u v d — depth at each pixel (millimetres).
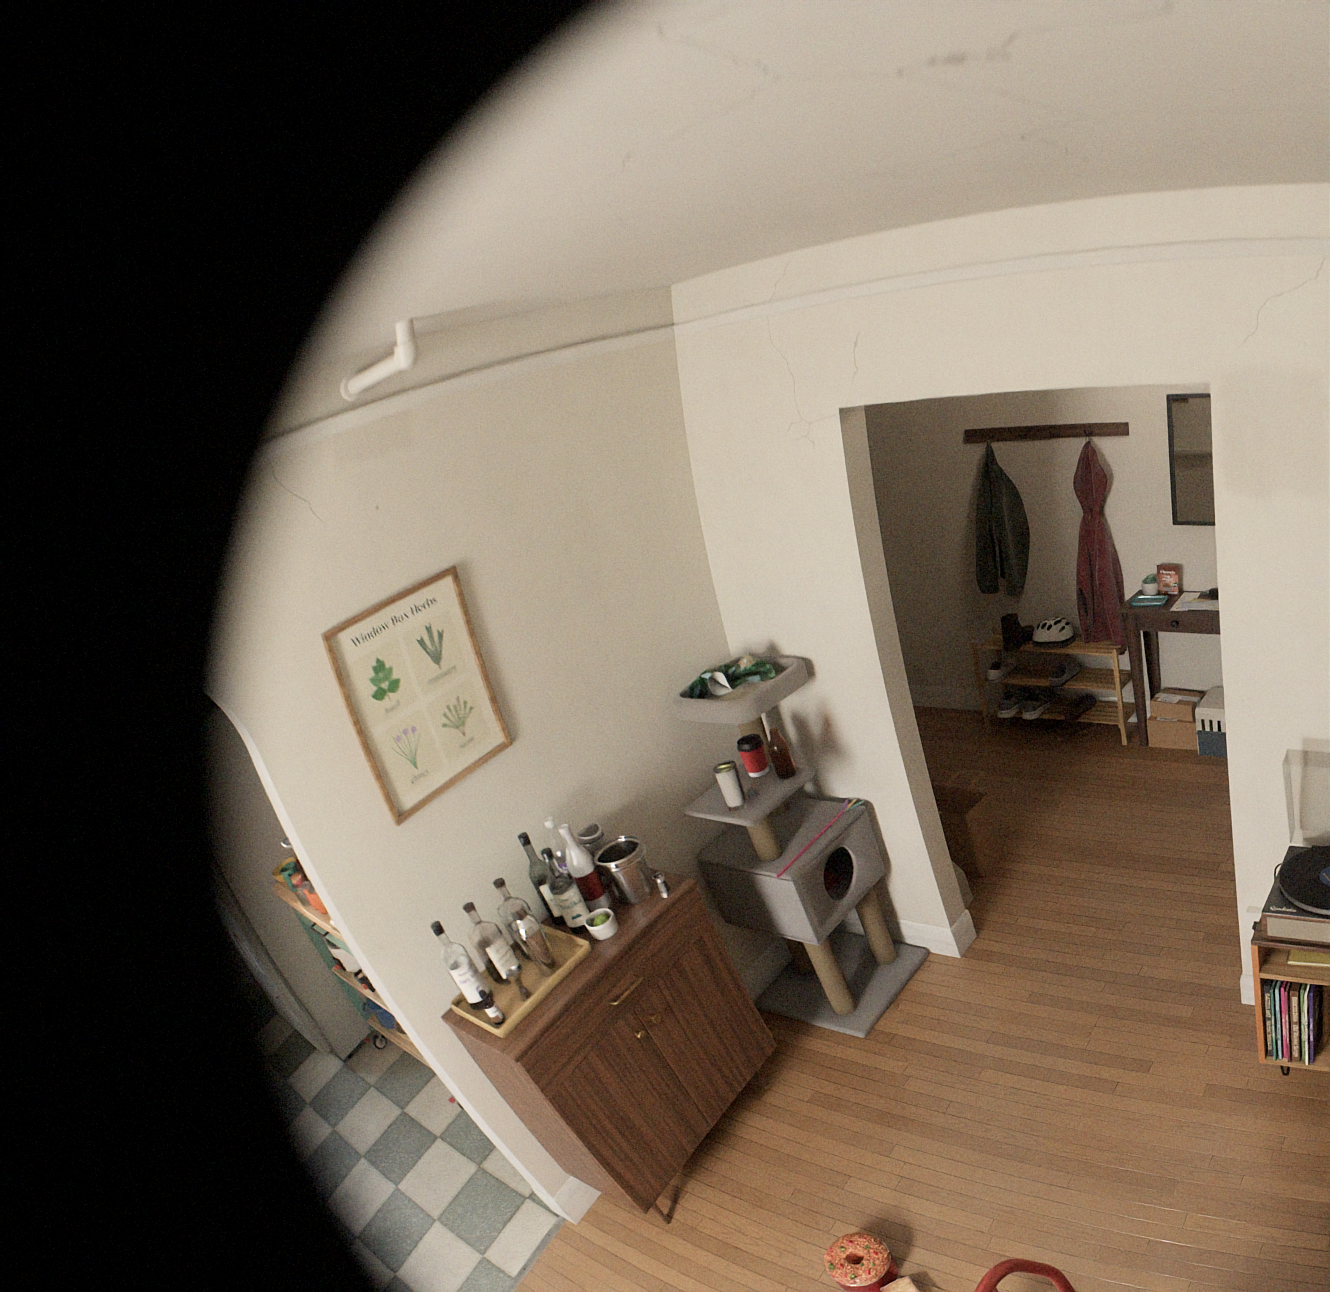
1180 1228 2312
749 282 2116
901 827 3044
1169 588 4520
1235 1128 2649
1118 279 2009
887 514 4668
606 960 1924
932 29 532
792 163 948
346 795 1383
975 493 4524
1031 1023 3031
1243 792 2703
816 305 2134
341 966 2143
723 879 2675
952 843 3722
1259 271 1953
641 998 2038
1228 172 1610
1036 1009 3094
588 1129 1784
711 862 2645
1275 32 650
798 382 2266
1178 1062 2893
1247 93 908
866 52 556
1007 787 4439
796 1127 2523
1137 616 4437
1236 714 2575
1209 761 4663
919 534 4700
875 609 2649
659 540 2395
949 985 3182
